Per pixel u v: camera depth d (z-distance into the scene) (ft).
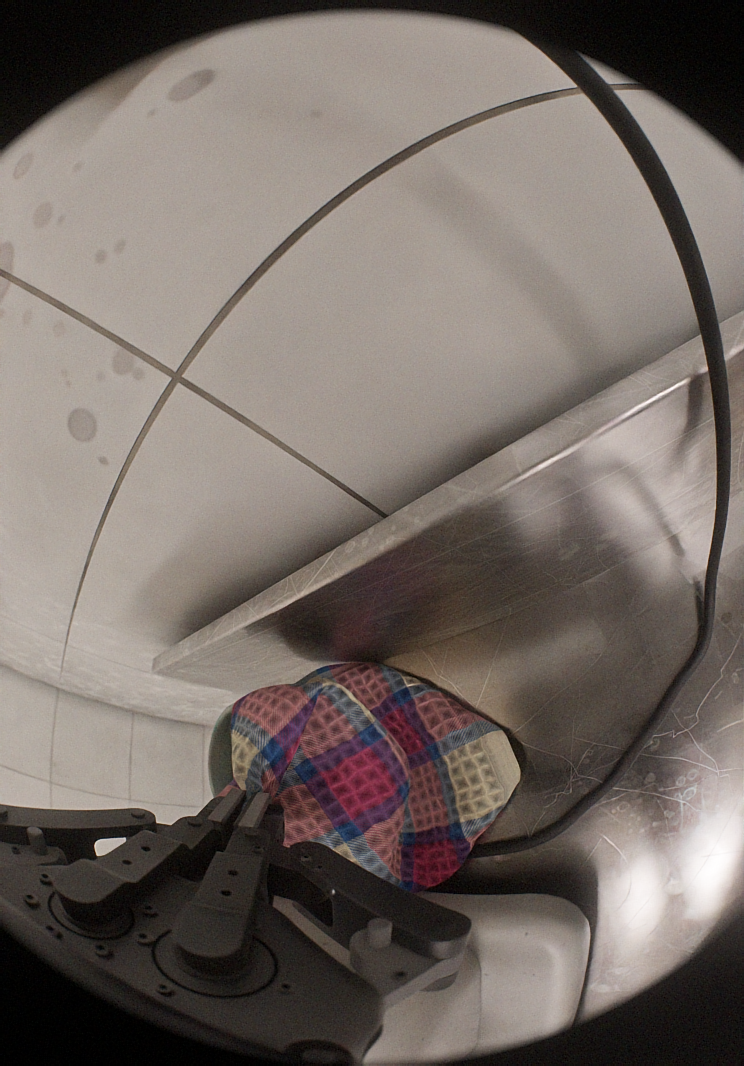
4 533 0.416
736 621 0.278
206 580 0.588
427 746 0.521
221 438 0.347
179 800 2.428
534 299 0.235
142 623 0.750
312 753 0.472
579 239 0.177
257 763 0.404
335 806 0.410
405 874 0.365
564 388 0.315
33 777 1.420
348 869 0.198
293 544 0.516
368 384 0.312
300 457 0.382
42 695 1.922
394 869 0.362
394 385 0.315
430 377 0.309
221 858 0.171
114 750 2.235
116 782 2.060
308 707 0.478
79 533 0.447
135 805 2.058
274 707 0.477
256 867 0.169
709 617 0.297
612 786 0.305
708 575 0.299
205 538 0.488
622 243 0.167
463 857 0.365
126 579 0.572
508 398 0.329
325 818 0.397
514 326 0.260
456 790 0.438
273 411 0.328
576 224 0.165
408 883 0.345
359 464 0.398
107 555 0.503
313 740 0.491
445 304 0.246
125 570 0.546
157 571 0.554
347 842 0.372
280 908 0.302
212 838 0.231
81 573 0.546
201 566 0.549
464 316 0.255
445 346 0.281
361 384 0.312
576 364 0.288
